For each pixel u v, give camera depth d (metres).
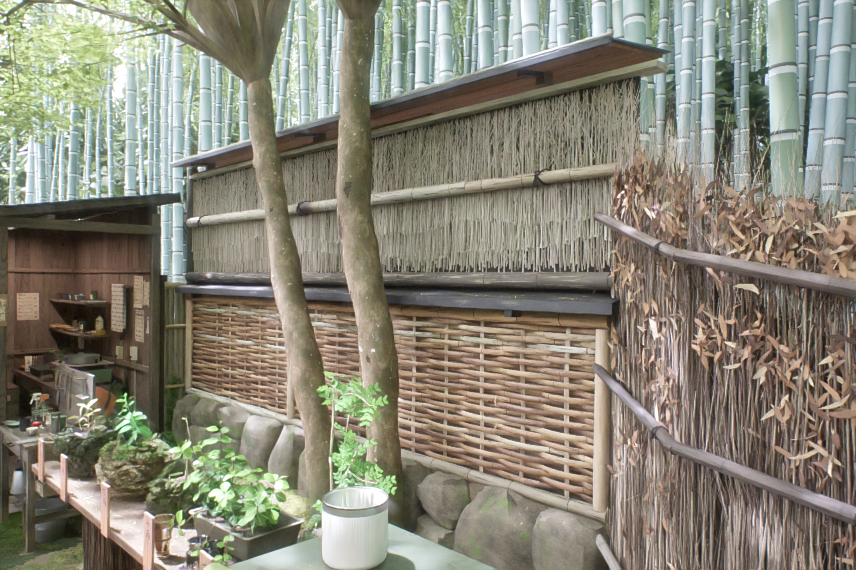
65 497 3.394
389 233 3.895
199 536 2.682
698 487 2.093
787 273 1.673
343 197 3.568
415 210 3.728
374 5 3.504
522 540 2.939
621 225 2.514
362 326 3.455
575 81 2.924
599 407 2.800
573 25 9.919
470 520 3.162
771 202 1.788
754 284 1.856
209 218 5.486
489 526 3.062
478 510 3.174
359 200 3.564
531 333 3.155
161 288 5.756
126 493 3.294
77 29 8.666
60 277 7.338
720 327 1.945
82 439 3.684
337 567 0.923
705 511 2.109
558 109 3.039
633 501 2.524
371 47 3.610
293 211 4.558
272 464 4.476
